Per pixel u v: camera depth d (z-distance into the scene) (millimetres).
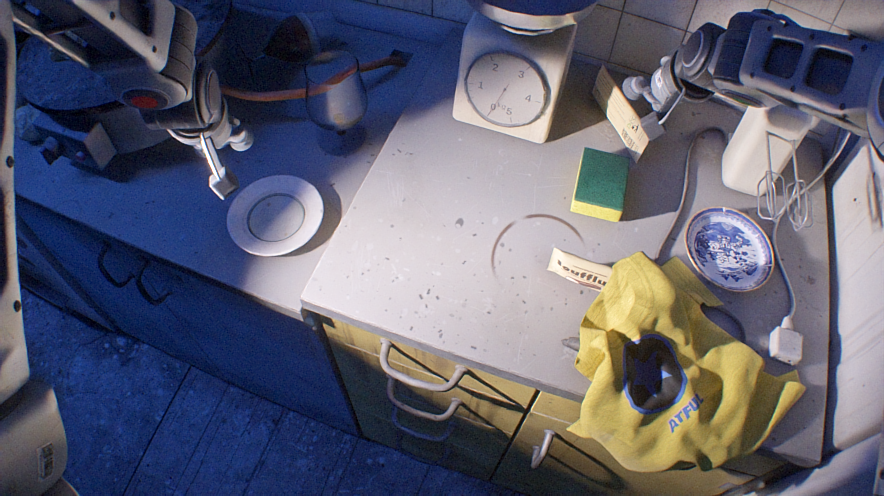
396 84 1028
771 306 740
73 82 798
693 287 754
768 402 657
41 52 846
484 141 889
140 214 867
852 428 600
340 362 967
